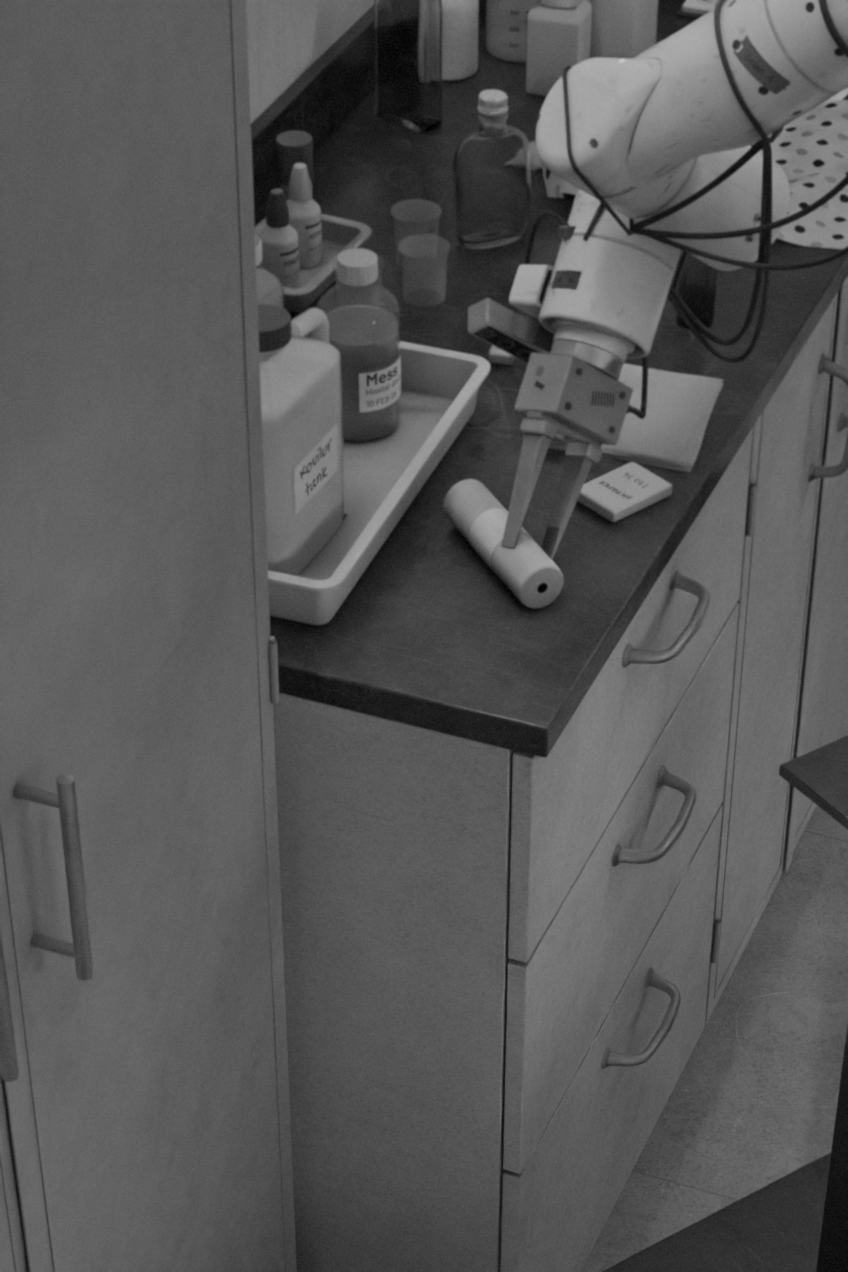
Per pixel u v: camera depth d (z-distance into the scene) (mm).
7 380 1831
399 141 3157
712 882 3215
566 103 2352
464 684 2453
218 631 2255
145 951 2287
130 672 2124
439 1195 2819
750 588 3021
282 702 2498
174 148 1960
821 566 3301
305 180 2890
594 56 3272
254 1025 2560
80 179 1848
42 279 1837
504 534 2528
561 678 2460
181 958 2361
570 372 2492
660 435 2722
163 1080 2394
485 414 2756
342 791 2537
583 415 2512
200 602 2208
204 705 2268
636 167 2346
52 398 1895
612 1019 2945
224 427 2163
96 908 2178
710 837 3148
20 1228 2201
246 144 2065
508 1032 2650
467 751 2458
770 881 3517
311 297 2887
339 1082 2771
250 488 2238
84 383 1931
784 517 3083
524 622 2516
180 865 2308
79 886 2032
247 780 2393
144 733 2176
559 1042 2770
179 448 2099
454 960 2616
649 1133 3248
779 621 3191
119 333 1960
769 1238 3248
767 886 3508
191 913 2356
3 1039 1988
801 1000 3542
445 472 2684
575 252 2497
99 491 1996
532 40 3194
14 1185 2170
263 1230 2725
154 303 1997
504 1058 2678
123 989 2266
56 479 1931
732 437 2734
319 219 2921
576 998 2786
